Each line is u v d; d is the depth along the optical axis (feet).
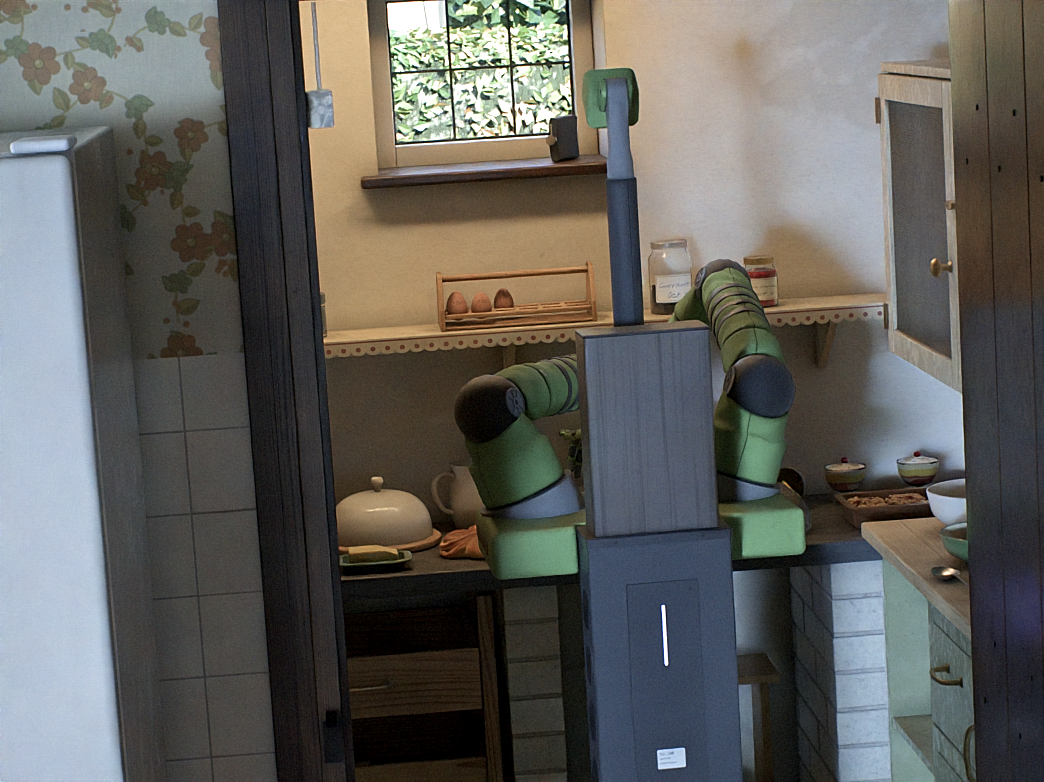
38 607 9.326
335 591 11.714
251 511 11.518
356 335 18.661
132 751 9.909
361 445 19.140
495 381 15.149
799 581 19.113
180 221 11.312
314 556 11.531
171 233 11.317
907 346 16.795
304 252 11.335
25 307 9.169
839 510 18.788
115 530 9.862
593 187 18.989
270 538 11.505
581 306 18.603
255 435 11.435
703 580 14.561
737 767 14.737
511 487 15.097
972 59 11.062
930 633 16.006
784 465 19.389
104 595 9.351
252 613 11.584
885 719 18.056
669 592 14.541
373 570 17.706
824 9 18.923
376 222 18.913
